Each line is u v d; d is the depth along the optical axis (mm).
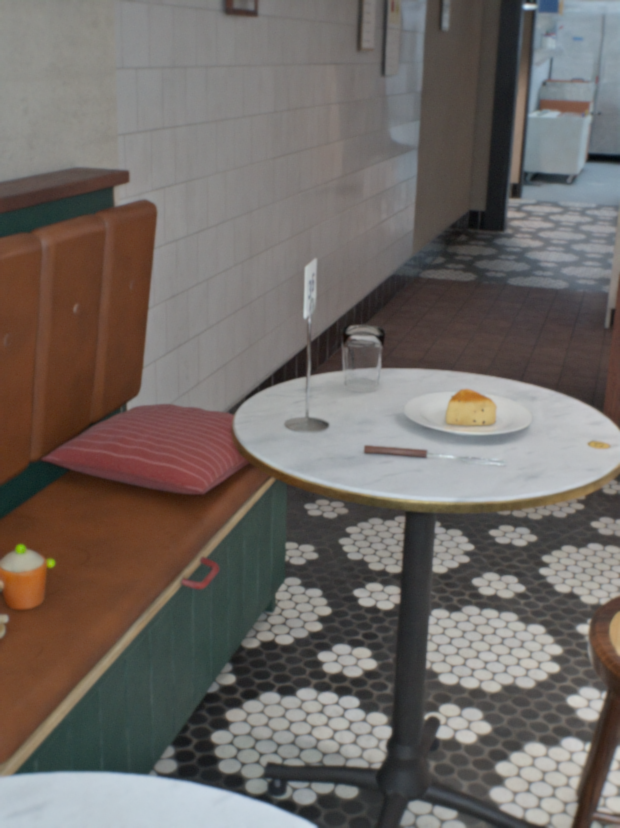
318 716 2219
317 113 4206
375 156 5210
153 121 2809
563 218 9077
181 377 3194
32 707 1423
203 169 3170
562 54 13524
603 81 13481
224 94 3259
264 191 3713
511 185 10181
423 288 6246
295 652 2452
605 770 1586
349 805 1959
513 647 2497
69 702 1523
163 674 1895
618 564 2918
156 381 3022
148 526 1947
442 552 2962
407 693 1810
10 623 1610
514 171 10142
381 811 1832
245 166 3505
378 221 5432
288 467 1489
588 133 12719
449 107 7015
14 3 2138
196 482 2000
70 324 2110
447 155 7151
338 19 4333
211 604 2098
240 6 3232
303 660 2421
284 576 2596
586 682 2364
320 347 4623
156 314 2970
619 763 2095
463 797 1860
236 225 3489
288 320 4156
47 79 2289
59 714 1498
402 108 5664
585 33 13374
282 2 3664
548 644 2513
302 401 1768
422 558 1731
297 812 1937
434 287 6281
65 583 1733
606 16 13248
